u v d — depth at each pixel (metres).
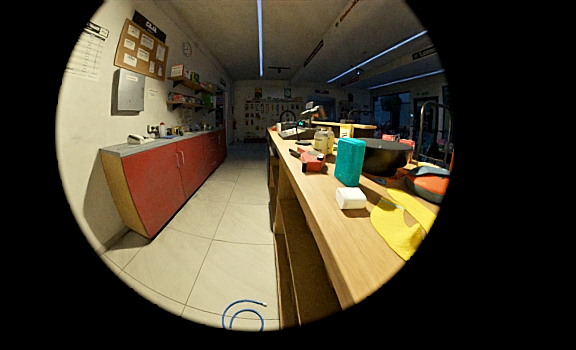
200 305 0.280
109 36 0.477
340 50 2.388
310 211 0.199
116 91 0.682
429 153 1.104
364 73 3.309
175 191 1.093
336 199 0.212
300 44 2.463
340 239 0.118
